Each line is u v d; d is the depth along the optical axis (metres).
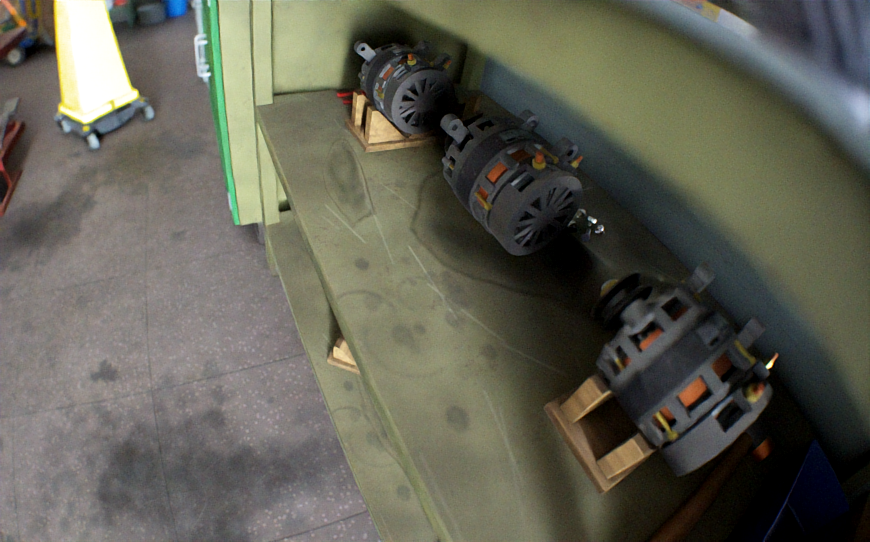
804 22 0.051
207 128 1.717
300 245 1.016
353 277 0.504
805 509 0.237
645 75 0.093
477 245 0.572
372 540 0.670
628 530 0.292
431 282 0.511
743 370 0.246
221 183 1.430
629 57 0.096
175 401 0.829
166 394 0.838
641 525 0.294
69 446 0.691
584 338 0.466
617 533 0.291
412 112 0.687
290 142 0.723
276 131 0.749
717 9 0.220
